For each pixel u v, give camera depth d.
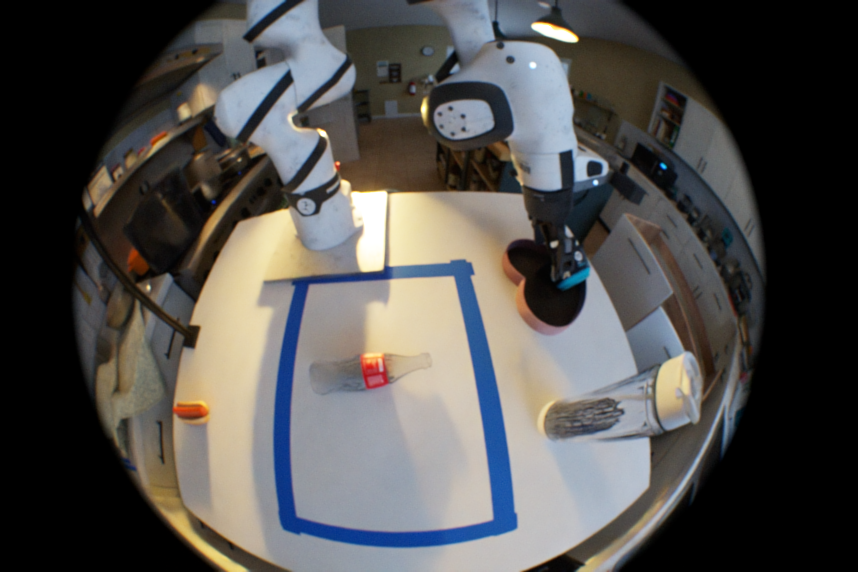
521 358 0.317
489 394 0.286
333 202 0.386
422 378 0.304
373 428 0.259
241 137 0.193
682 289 0.566
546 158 0.175
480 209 0.543
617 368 0.284
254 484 0.171
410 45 2.894
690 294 0.497
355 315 0.364
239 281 0.408
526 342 0.333
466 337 0.342
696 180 0.575
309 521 0.153
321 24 1.530
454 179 1.861
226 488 0.143
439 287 0.398
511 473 0.211
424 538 0.153
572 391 0.275
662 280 0.505
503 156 0.725
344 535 0.147
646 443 0.170
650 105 0.737
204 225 0.517
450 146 0.225
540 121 0.146
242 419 0.238
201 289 0.484
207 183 0.540
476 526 0.162
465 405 0.279
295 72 0.167
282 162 0.274
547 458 0.216
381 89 3.876
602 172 0.177
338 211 0.405
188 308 0.484
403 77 3.657
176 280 0.419
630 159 1.259
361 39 2.583
